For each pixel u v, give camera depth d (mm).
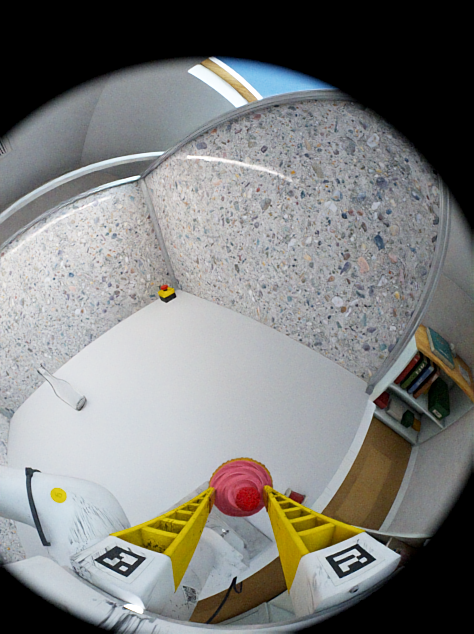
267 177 218
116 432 385
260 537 159
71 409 465
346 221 172
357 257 201
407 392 528
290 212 251
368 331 261
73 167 439
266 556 131
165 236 674
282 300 439
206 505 78
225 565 99
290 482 234
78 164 440
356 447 229
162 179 411
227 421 362
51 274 461
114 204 477
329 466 227
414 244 77
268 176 214
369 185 81
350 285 250
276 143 132
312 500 191
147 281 797
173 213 523
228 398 403
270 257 378
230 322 608
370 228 140
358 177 86
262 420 344
